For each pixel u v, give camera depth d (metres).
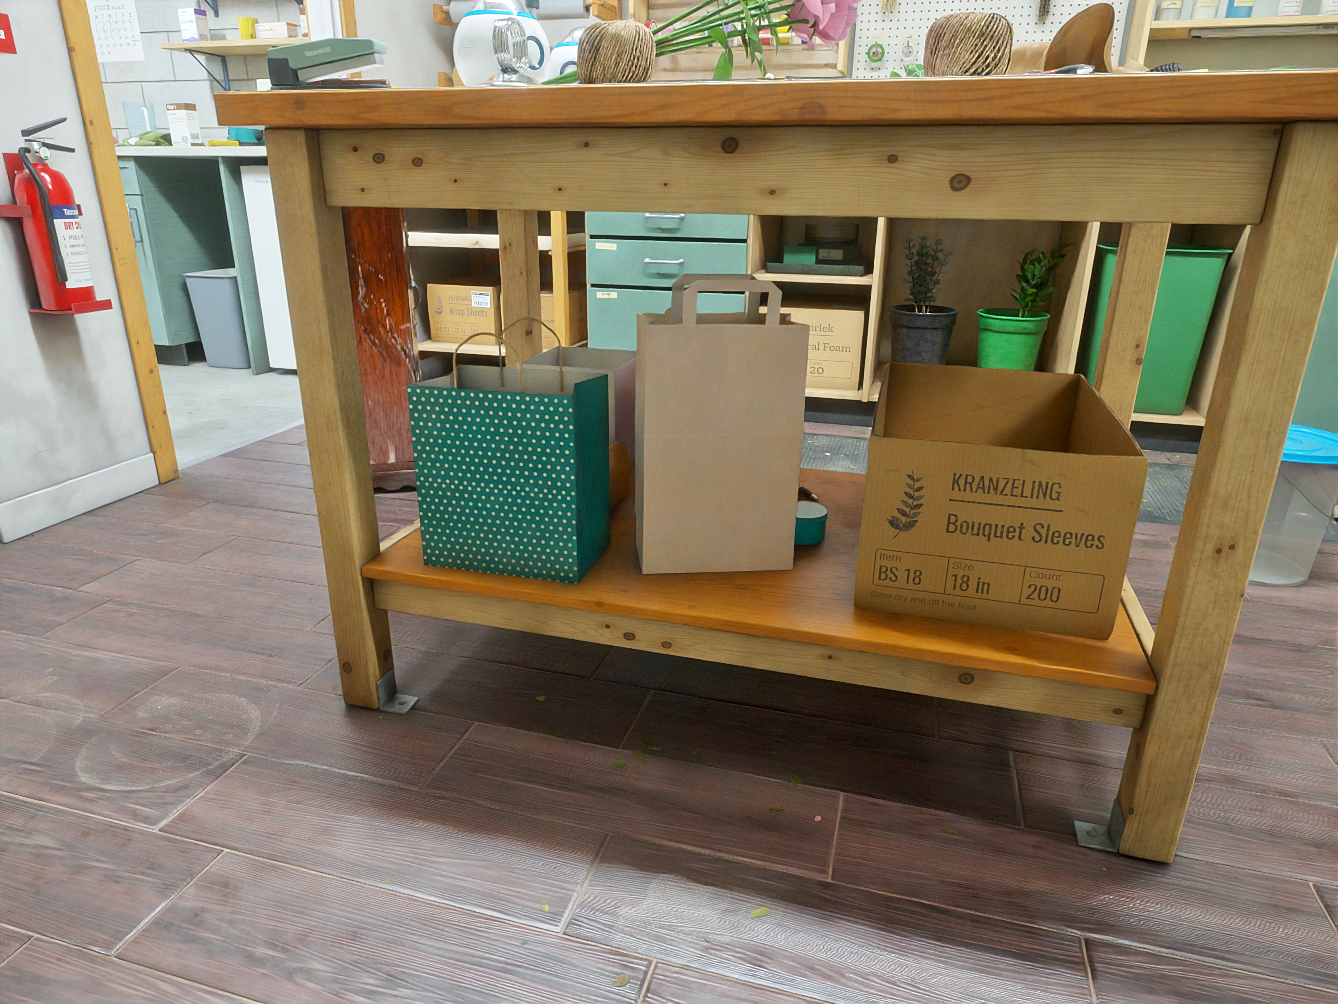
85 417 2.105
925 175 0.897
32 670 1.442
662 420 1.164
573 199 1.009
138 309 2.199
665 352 1.135
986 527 1.065
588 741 1.276
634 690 1.405
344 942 0.934
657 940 0.941
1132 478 0.999
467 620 1.260
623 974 0.900
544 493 1.172
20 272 1.917
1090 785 1.193
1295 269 0.812
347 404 1.188
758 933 0.951
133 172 3.460
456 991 0.879
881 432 1.482
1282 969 0.914
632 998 0.873
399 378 2.185
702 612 1.131
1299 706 1.382
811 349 2.956
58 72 1.951
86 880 1.012
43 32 1.909
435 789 1.171
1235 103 0.754
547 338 3.207
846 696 1.395
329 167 1.083
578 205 1.010
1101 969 0.912
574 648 1.529
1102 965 0.916
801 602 1.161
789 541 1.245
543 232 3.583
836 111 0.845
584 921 0.964
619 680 1.433
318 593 1.722
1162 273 2.542
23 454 1.967
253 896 0.993
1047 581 1.066
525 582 1.210
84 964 0.904
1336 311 2.422
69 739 1.266
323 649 1.517
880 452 1.072
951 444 1.043
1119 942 0.947
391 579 1.247
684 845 1.077
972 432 1.516
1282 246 0.808
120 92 4.017
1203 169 0.828
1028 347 2.822
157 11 3.829
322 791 1.164
